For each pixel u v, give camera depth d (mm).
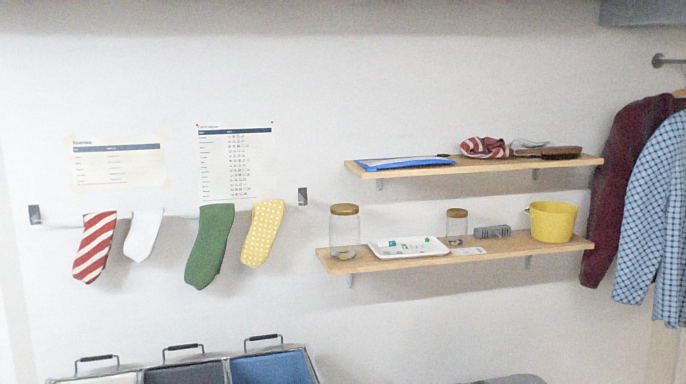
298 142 1830
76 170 1684
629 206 1866
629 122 1923
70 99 1635
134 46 1643
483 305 2159
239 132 1776
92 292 1783
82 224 1726
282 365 1881
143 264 1802
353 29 1787
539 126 2033
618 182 1957
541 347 2277
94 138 1675
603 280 2272
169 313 1861
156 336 1869
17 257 1703
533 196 2097
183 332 1889
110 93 1657
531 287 2194
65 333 1793
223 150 1777
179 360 1909
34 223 1631
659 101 1953
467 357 2199
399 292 2055
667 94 1952
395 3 1799
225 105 1746
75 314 1787
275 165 1829
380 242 1957
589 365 2362
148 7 1627
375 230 1972
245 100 1757
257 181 1827
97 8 1596
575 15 1963
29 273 1723
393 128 1899
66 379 1713
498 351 2229
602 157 2011
